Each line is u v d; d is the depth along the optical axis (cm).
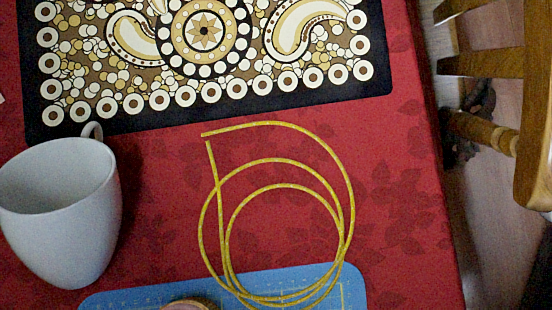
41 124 71.1
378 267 69.8
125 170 71.0
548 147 63.0
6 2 73.1
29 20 72.4
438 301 69.4
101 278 69.8
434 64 102.6
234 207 70.5
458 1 88.7
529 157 66.0
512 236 142.4
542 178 63.2
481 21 147.5
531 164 65.3
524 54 70.1
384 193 70.6
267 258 69.9
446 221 70.3
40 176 66.9
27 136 71.0
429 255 69.9
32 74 71.7
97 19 72.4
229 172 70.9
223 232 70.2
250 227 70.3
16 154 71.3
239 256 70.0
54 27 72.3
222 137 71.3
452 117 91.7
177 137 71.4
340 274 69.5
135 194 70.7
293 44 72.0
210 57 71.9
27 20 72.4
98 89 71.6
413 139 71.2
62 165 67.5
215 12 72.4
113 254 67.6
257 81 71.6
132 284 69.8
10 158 71.2
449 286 69.5
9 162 64.1
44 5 72.6
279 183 70.8
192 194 70.7
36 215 59.4
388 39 72.4
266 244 70.1
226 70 71.7
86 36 72.2
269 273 69.5
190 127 71.5
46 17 72.5
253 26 72.2
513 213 142.9
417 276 69.6
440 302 69.3
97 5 72.6
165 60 71.9
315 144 71.2
